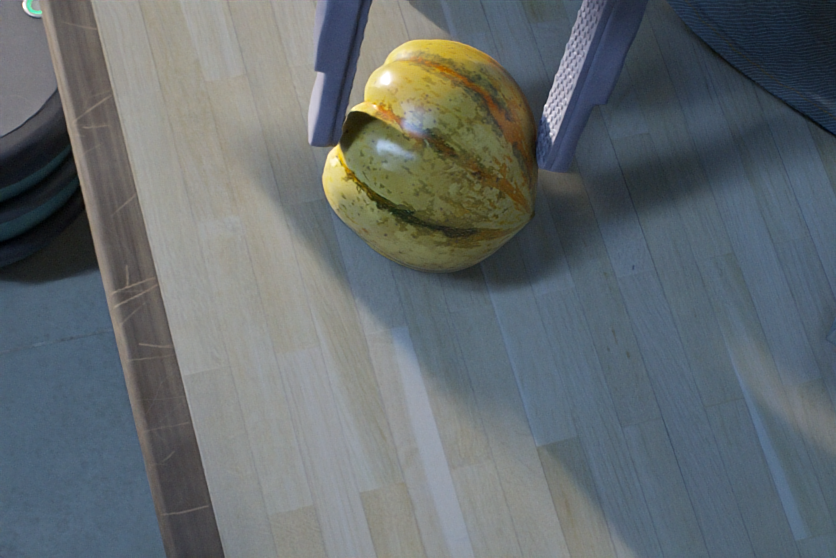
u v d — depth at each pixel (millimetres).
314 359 661
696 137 730
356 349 666
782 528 668
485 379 670
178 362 651
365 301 674
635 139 724
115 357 1423
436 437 658
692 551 658
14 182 1214
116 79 693
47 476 1375
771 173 729
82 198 1361
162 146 685
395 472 649
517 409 668
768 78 746
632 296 695
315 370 660
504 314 683
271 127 697
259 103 700
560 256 697
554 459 662
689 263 706
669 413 678
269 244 677
